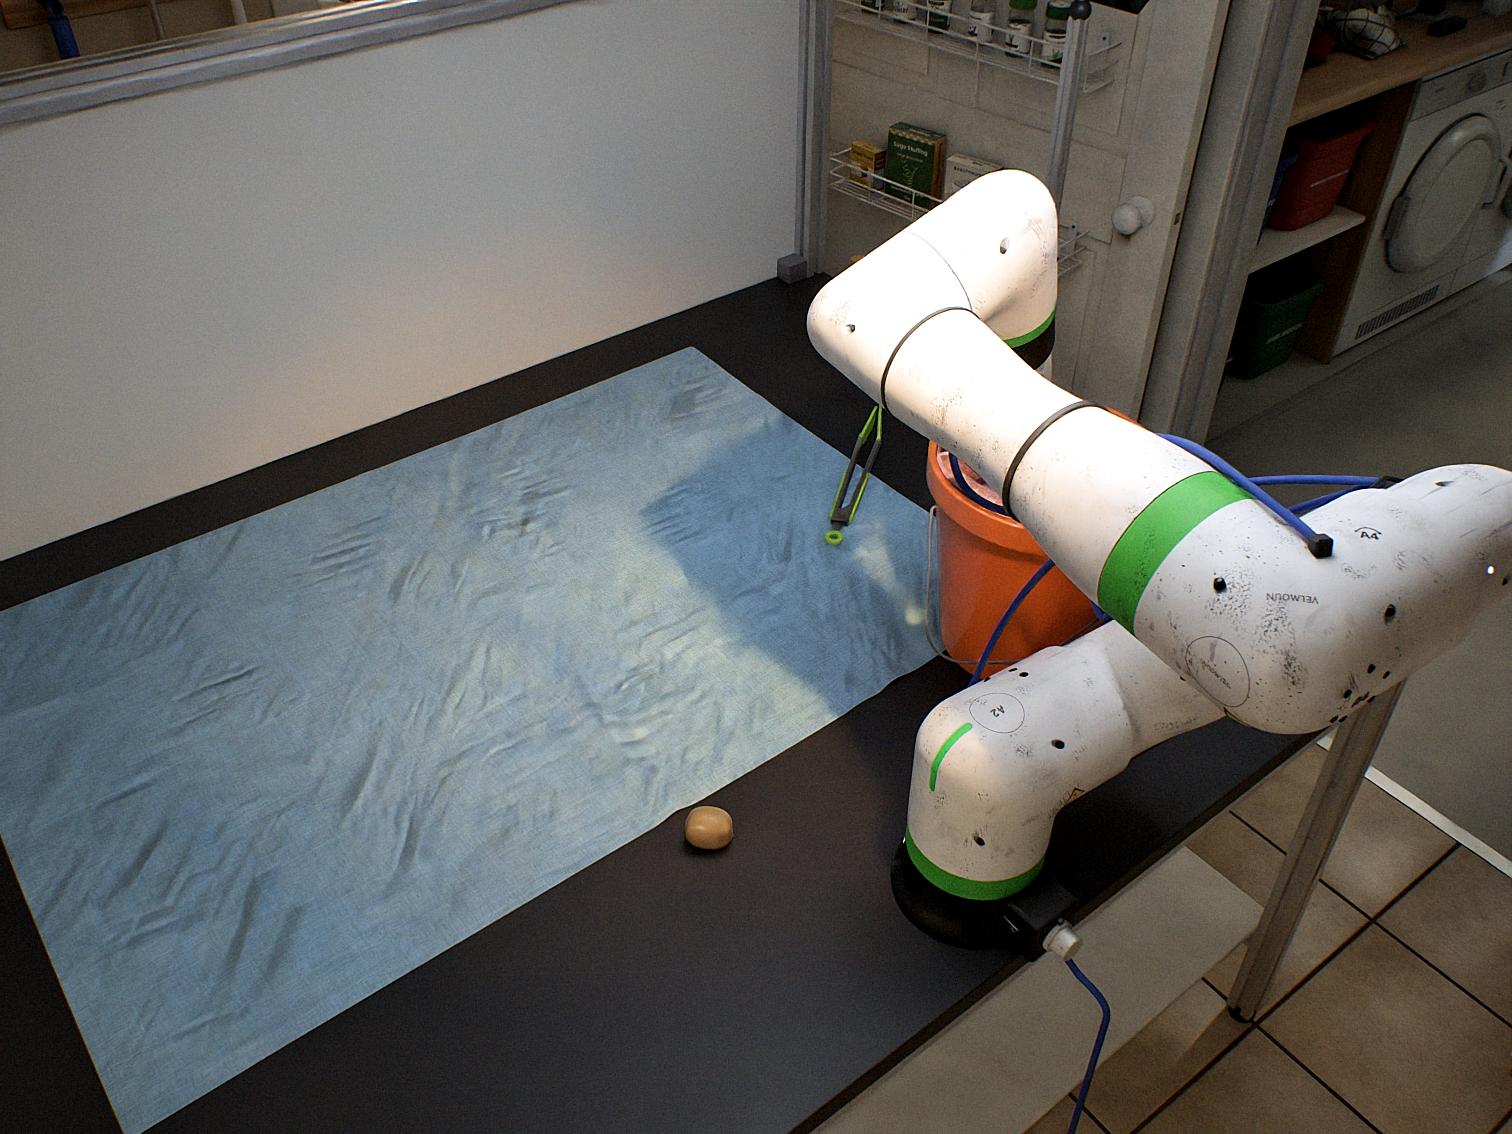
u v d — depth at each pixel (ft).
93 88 4.824
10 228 4.982
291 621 5.324
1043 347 3.966
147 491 5.875
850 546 5.710
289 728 4.867
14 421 5.355
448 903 4.272
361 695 5.001
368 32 5.326
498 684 5.050
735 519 5.860
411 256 6.106
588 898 4.294
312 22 5.171
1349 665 2.592
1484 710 8.929
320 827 4.508
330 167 5.646
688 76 6.566
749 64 6.765
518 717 4.916
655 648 5.209
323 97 5.474
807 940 4.173
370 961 4.104
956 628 4.997
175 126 5.167
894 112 8.402
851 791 4.649
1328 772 5.895
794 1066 3.841
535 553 5.668
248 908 4.254
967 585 4.777
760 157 7.127
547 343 6.861
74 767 4.716
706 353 6.981
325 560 5.625
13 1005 3.984
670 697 5.000
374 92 5.600
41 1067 3.829
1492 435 11.516
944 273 3.509
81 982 4.041
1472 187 12.108
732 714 4.933
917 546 5.716
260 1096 3.763
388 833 4.491
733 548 5.699
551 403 6.588
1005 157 7.943
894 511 5.910
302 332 5.956
